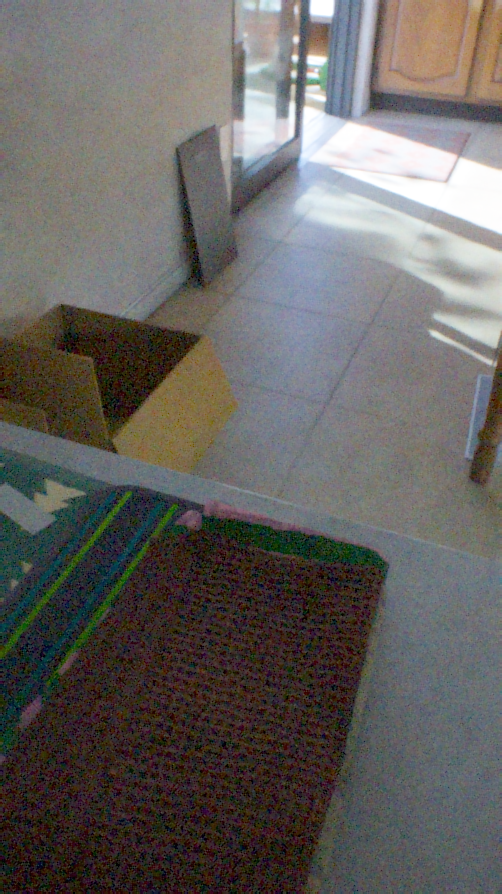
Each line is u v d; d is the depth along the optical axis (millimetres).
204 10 2105
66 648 407
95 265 1897
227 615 379
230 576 399
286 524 424
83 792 306
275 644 368
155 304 2257
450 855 329
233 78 2551
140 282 2150
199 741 325
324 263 2564
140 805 301
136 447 1329
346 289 2412
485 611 438
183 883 278
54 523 486
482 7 3668
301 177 3258
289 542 419
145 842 290
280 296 2361
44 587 441
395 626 428
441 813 344
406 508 1597
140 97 1900
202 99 2232
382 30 3898
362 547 411
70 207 1731
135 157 1950
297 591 391
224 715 336
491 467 1633
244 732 328
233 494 513
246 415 1850
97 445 1297
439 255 2641
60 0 1518
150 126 1983
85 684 354
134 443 1325
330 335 2174
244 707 339
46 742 331
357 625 367
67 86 1609
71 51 1593
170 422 1424
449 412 1882
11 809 307
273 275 2480
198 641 365
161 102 2006
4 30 1391
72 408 1250
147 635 372
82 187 1757
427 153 3559
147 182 2043
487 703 390
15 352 1209
